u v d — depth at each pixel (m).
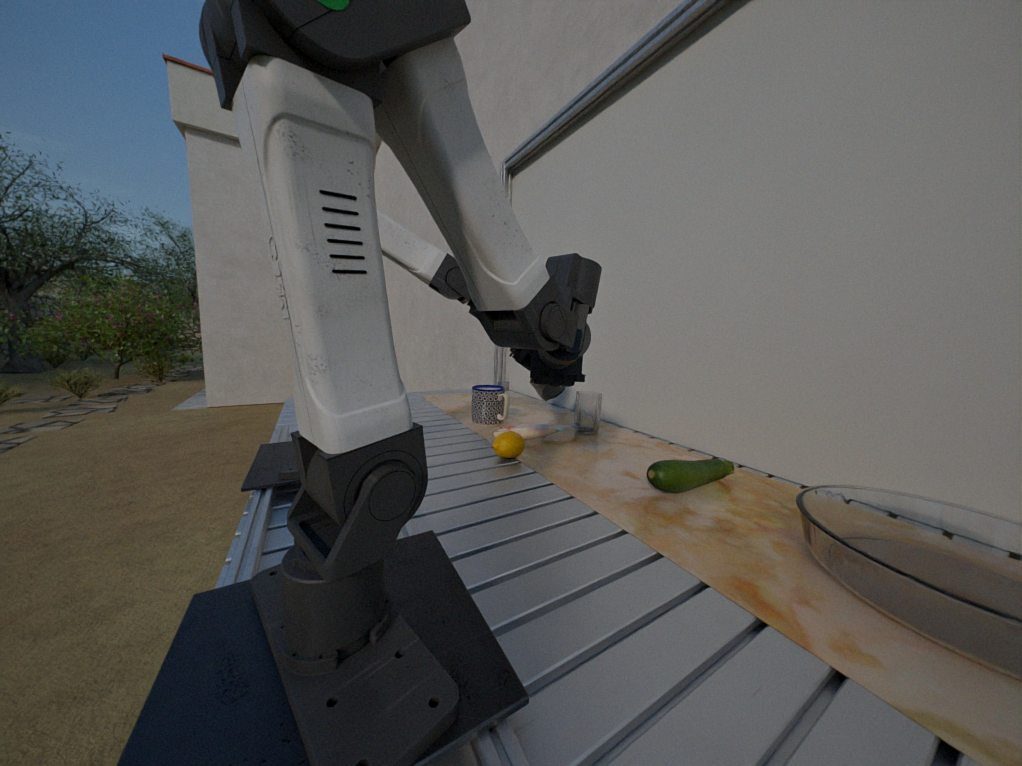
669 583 0.341
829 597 0.331
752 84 0.643
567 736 0.208
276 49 0.152
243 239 4.008
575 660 0.262
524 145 1.251
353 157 0.186
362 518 0.199
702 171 0.729
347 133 0.180
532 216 1.288
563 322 0.334
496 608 0.302
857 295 0.528
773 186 0.619
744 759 0.200
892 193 0.494
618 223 0.930
